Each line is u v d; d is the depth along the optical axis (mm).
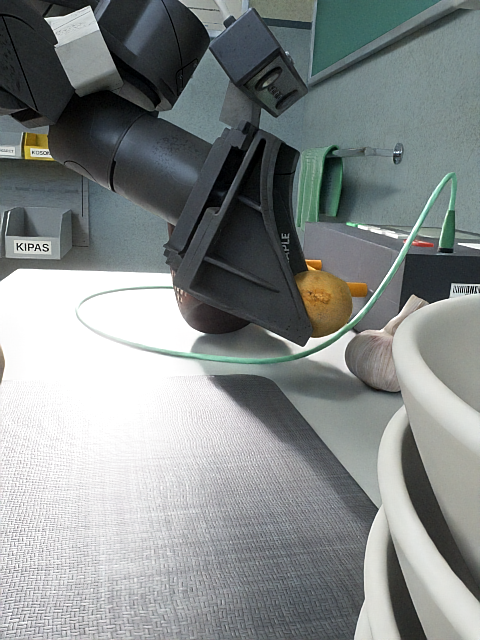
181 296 502
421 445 78
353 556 228
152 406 360
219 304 339
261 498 265
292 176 403
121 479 274
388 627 84
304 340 349
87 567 213
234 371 439
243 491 270
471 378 120
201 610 195
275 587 208
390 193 1190
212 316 508
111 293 682
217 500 261
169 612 193
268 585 209
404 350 84
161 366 441
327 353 498
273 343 518
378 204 1254
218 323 520
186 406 363
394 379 390
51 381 392
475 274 479
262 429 337
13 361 432
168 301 658
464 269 477
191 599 200
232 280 347
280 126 1914
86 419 336
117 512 248
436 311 114
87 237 1911
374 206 1276
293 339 349
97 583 205
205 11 1792
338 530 244
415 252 477
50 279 743
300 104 1905
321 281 351
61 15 547
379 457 96
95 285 722
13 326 523
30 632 182
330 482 283
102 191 1891
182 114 1864
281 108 393
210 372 434
